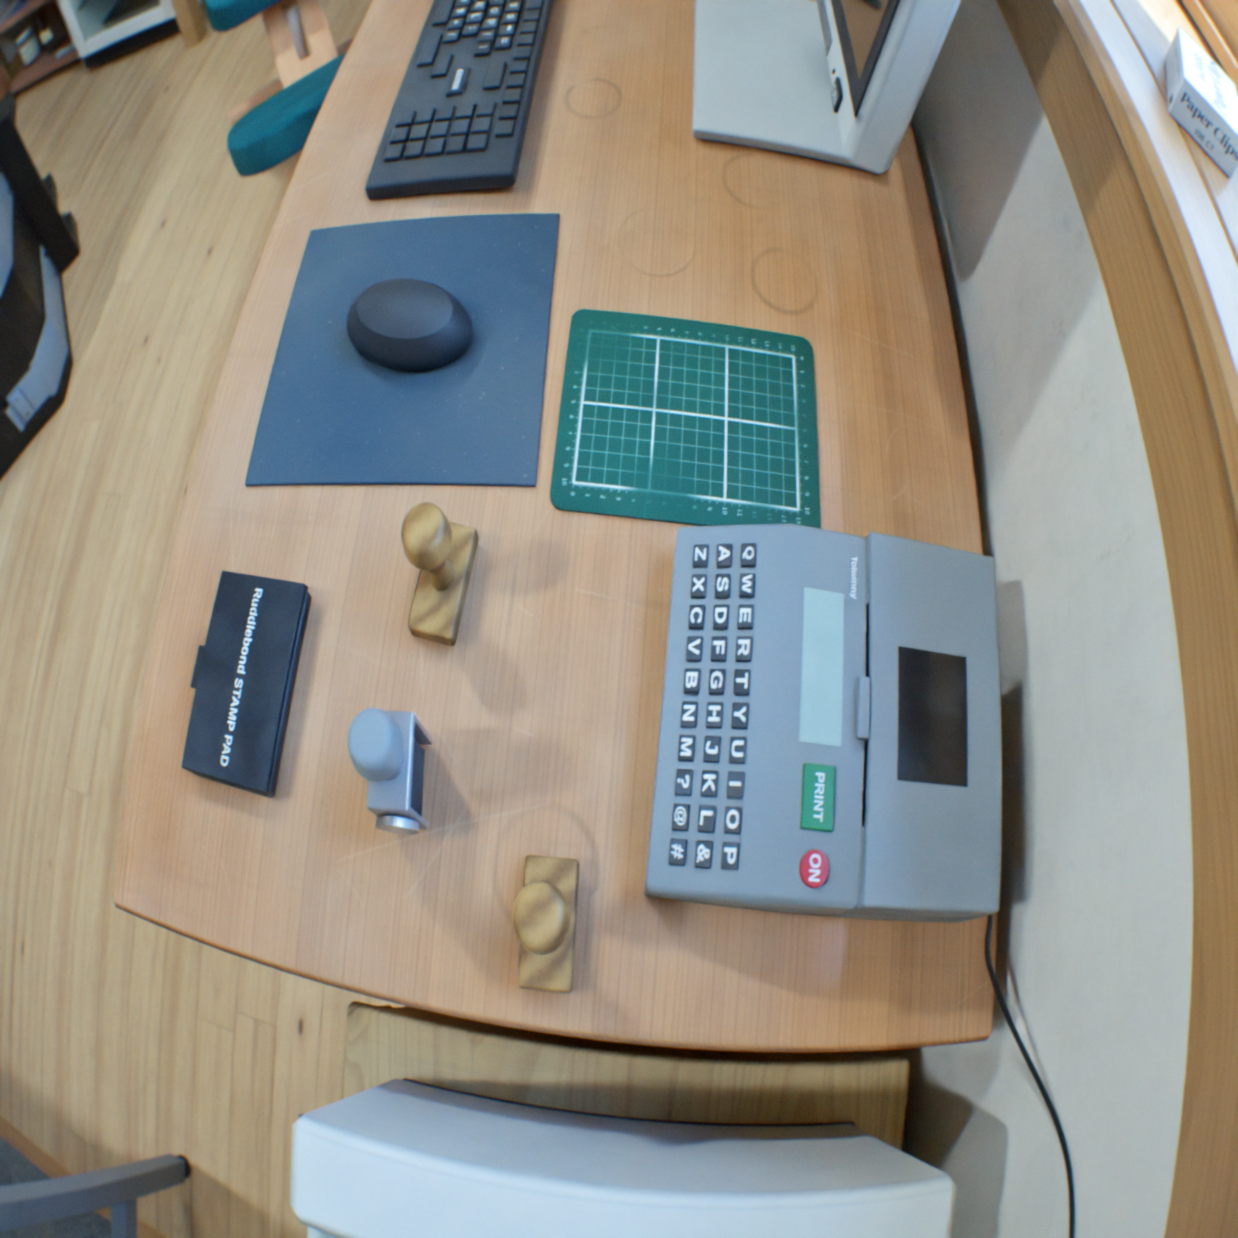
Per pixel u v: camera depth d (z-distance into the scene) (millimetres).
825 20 465
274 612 447
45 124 1847
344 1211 303
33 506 1339
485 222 556
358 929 408
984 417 526
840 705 393
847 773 383
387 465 492
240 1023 1051
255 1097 1015
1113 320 333
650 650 458
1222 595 225
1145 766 297
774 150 585
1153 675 296
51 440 1391
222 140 1667
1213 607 232
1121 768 319
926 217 571
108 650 1238
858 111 401
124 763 1174
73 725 1191
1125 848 306
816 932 409
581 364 515
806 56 618
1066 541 397
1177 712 273
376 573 472
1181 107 230
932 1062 511
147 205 1611
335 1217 301
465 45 612
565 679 452
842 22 425
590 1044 597
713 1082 509
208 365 1427
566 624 462
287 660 438
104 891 1101
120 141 1728
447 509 485
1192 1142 185
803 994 398
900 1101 499
